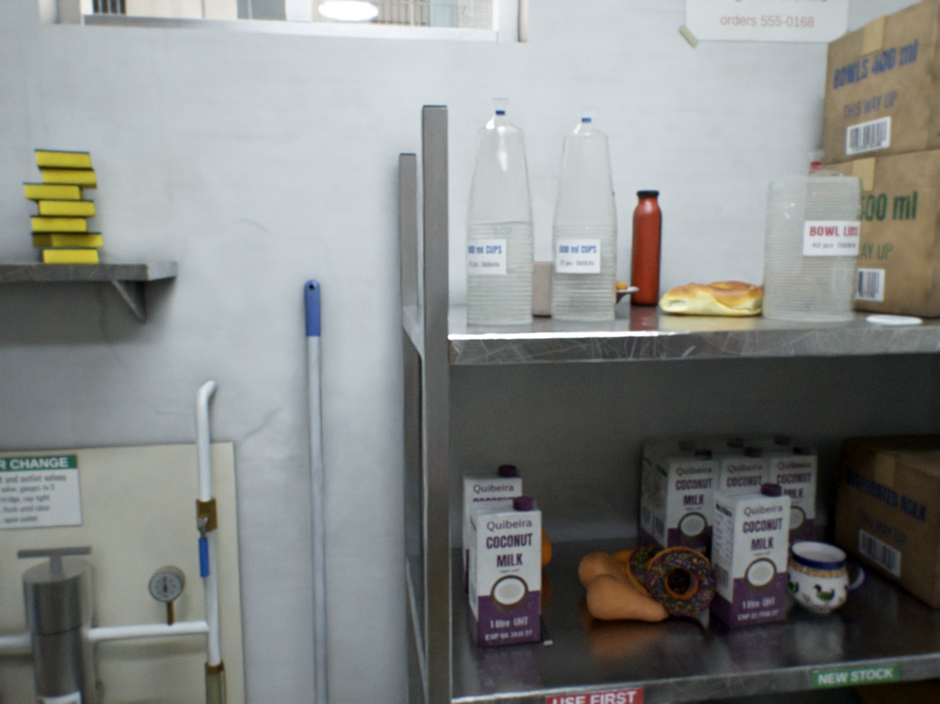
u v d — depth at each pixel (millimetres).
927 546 1191
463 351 891
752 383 1488
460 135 1339
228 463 1342
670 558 1151
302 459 1373
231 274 1311
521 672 1009
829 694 1612
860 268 1218
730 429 1494
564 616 1161
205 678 1305
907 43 1129
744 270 1454
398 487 1407
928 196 1082
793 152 1438
